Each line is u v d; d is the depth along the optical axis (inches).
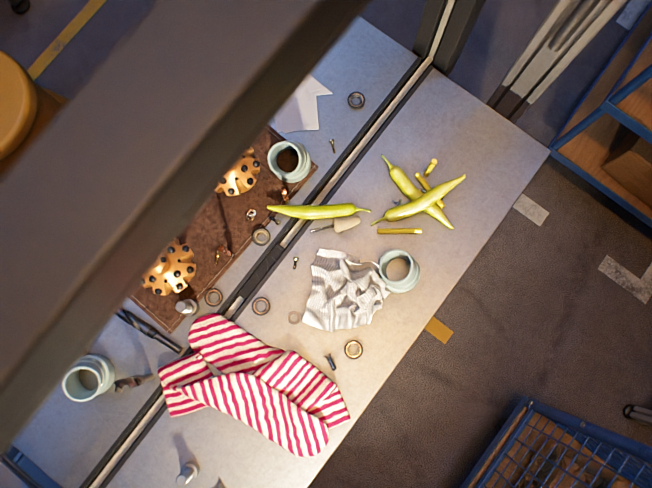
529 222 70.61
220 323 37.15
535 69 38.48
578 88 73.49
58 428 36.43
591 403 67.03
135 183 11.53
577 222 70.60
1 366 10.94
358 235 38.47
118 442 36.28
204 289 37.73
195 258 38.07
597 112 52.50
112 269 11.99
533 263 69.77
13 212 11.44
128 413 36.59
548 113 72.93
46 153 11.64
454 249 38.31
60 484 35.86
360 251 38.29
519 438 56.06
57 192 11.51
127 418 36.54
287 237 38.97
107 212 11.44
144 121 11.75
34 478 55.13
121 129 11.72
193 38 12.05
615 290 69.21
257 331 37.44
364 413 66.92
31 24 75.12
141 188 11.52
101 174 11.57
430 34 37.71
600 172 63.53
